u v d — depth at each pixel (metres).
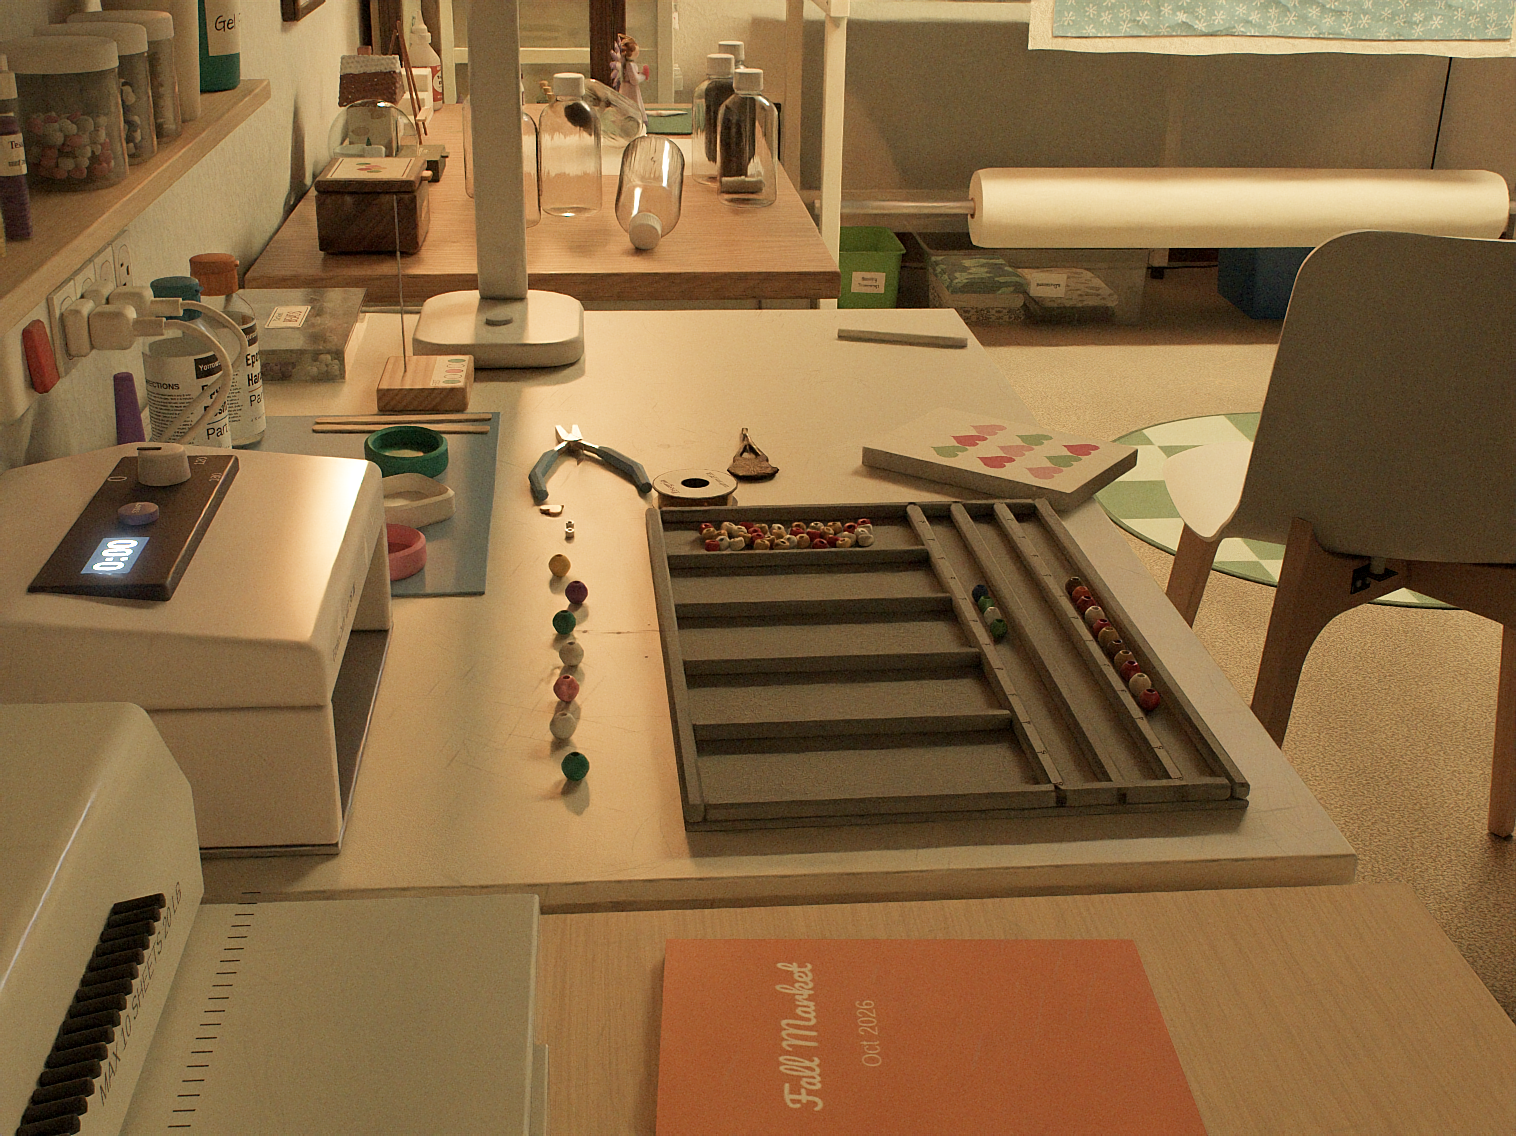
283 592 0.689
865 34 4.684
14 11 0.977
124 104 0.989
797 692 0.808
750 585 0.919
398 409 1.189
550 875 0.673
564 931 0.639
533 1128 0.486
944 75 4.744
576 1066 0.570
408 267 1.567
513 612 0.894
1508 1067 0.576
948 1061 0.563
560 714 0.772
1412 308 1.548
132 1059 0.476
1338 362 1.591
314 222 1.733
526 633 0.871
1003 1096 0.547
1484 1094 0.563
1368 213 4.000
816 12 4.652
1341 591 1.734
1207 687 0.828
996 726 0.775
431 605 0.900
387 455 1.059
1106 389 3.857
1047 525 0.992
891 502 1.011
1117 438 3.535
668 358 1.315
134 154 1.029
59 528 0.725
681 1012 0.585
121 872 0.486
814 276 1.576
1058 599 0.889
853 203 3.967
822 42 4.683
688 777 0.719
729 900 0.677
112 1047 0.458
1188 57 4.571
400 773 0.742
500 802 0.722
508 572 0.941
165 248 1.314
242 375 1.092
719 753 0.754
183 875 0.539
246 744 0.662
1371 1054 0.581
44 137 0.926
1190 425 3.620
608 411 1.197
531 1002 0.526
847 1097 0.546
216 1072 0.494
